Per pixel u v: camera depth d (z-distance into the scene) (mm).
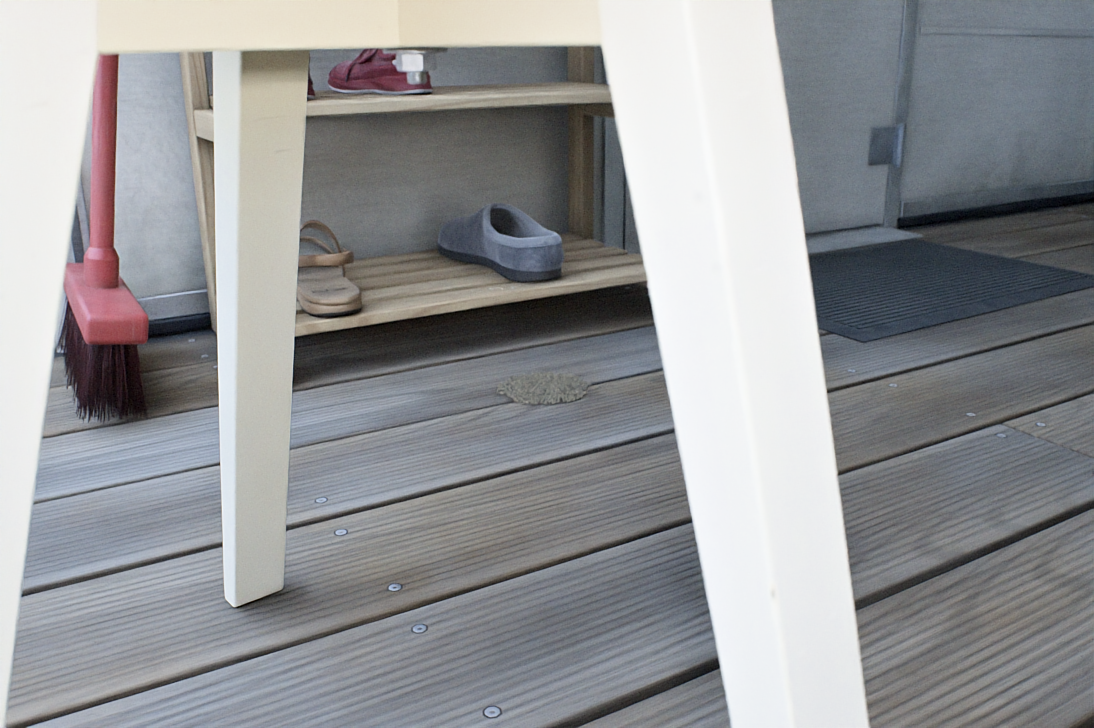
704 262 243
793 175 256
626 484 779
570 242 1368
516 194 1404
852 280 1407
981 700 515
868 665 547
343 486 778
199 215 1155
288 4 297
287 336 523
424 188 1327
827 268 1483
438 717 507
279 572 616
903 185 1826
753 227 245
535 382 996
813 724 261
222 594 625
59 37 257
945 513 721
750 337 244
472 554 674
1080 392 972
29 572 650
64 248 271
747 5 244
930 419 905
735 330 241
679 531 700
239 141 445
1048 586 623
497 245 1159
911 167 1824
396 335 1181
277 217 480
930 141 1832
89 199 1114
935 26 1754
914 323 1200
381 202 1301
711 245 240
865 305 1278
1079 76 2022
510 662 553
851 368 1048
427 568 656
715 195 236
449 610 605
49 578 643
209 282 1171
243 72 429
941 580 633
